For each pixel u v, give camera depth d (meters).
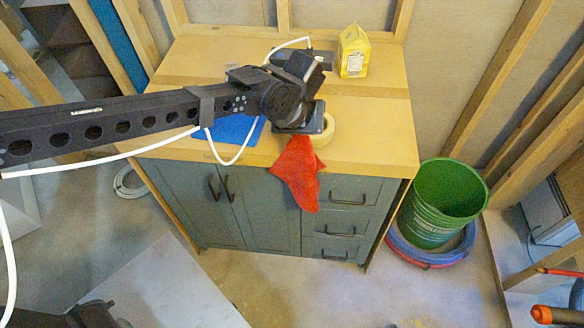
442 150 1.646
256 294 1.417
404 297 1.394
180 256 0.709
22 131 0.244
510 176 1.372
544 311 0.923
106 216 1.672
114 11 1.161
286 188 0.953
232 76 0.428
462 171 1.394
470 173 1.366
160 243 0.729
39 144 0.259
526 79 1.267
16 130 0.241
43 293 1.442
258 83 0.434
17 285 1.467
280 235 1.250
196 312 0.638
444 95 1.377
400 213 1.540
